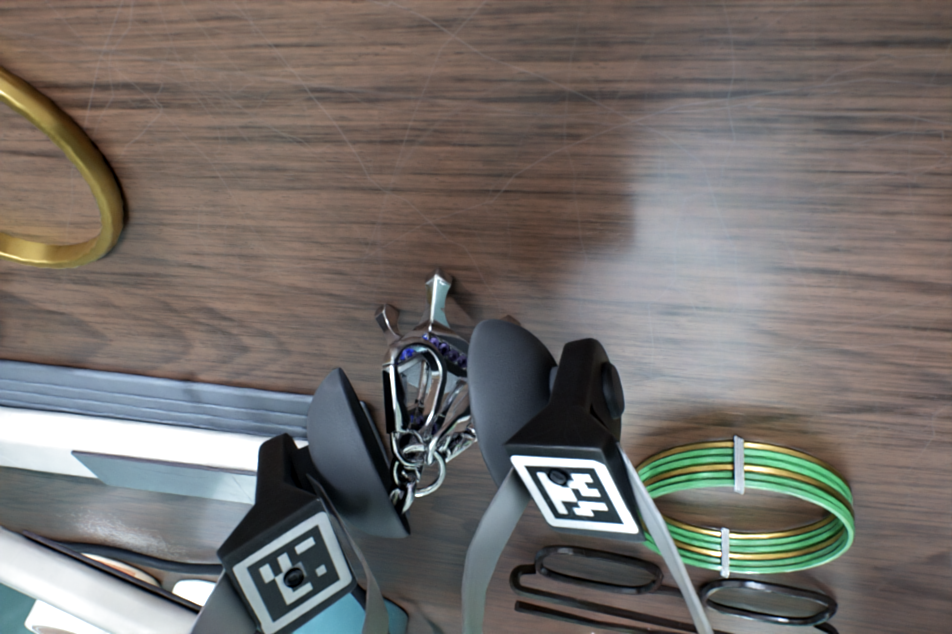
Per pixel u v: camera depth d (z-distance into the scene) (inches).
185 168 6.67
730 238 6.12
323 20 5.22
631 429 8.75
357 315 7.97
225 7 5.28
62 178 7.09
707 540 10.28
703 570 11.66
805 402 7.70
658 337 7.31
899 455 8.14
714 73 4.99
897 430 7.78
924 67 4.67
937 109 4.87
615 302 7.02
